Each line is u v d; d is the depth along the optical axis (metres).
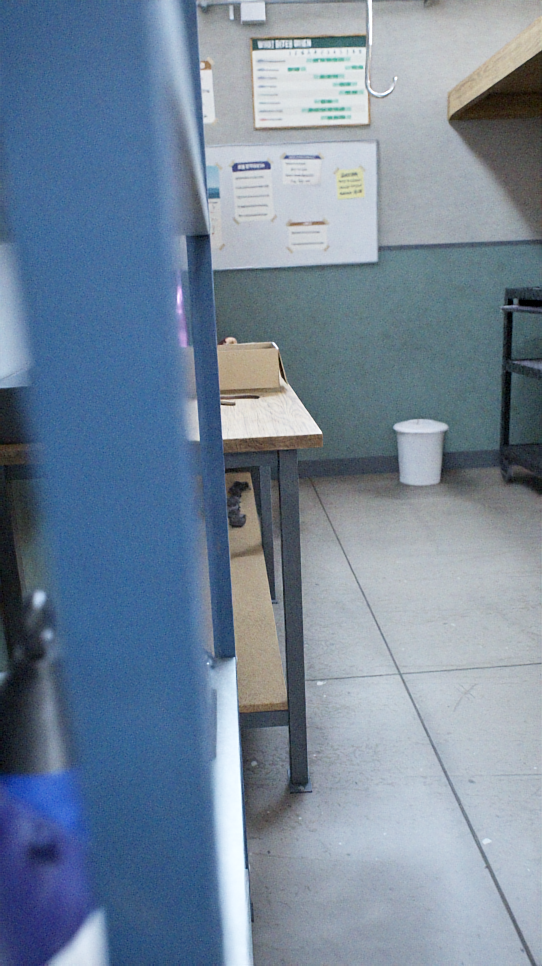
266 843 1.564
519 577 2.857
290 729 1.697
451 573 2.925
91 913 0.325
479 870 1.466
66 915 0.315
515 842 1.533
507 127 3.986
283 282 4.127
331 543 3.317
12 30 0.141
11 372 1.723
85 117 0.146
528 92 3.900
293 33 3.807
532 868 1.464
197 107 1.015
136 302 0.155
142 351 0.158
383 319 4.212
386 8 3.802
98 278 0.154
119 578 0.171
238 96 3.869
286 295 4.146
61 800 0.421
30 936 0.302
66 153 0.147
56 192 0.149
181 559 0.171
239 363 2.031
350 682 2.174
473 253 4.147
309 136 3.940
